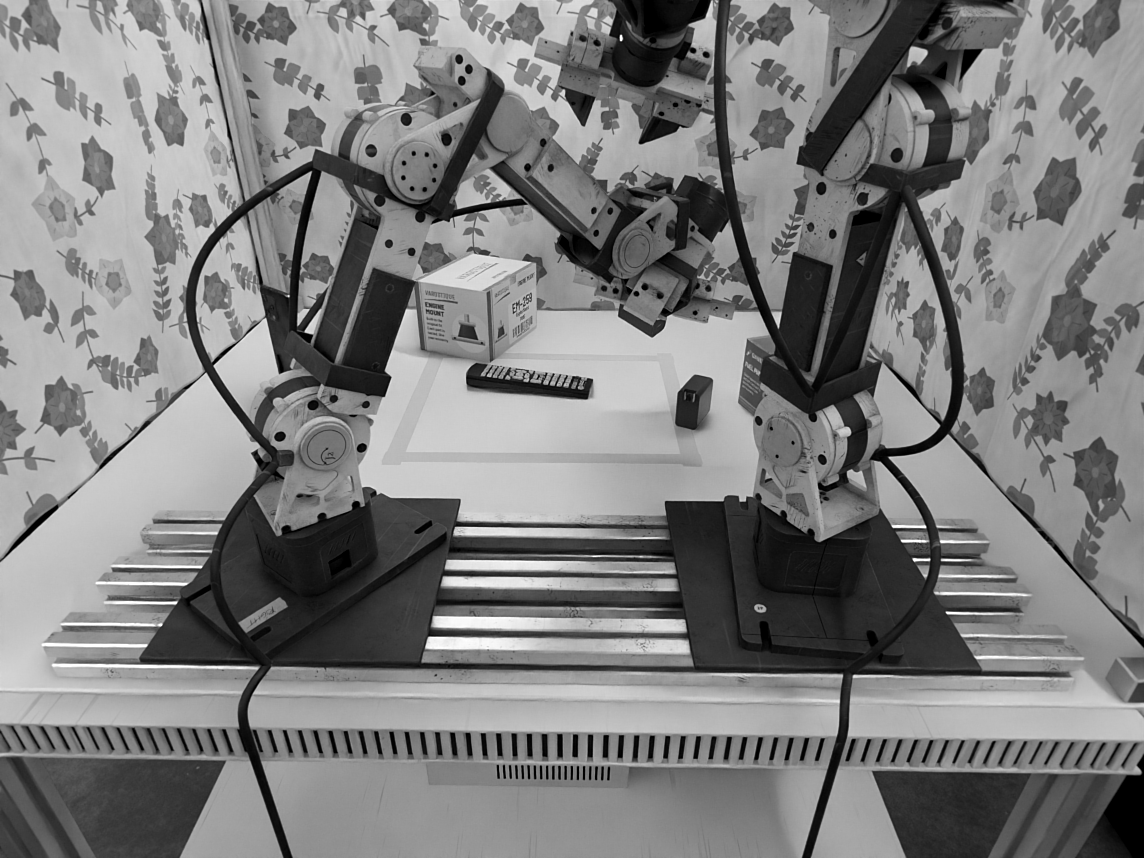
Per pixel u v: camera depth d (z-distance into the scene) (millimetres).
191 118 1111
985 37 417
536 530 727
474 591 655
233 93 1201
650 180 1295
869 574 645
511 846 1089
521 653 587
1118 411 685
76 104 862
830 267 505
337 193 1313
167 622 605
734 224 429
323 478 589
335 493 623
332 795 1161
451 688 602
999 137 877
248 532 714
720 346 1253
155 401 1028
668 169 1282
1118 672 596
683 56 671
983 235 908
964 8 394
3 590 707
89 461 883
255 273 1339
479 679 603
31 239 796
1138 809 1293
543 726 573
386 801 1152
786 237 1340
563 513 820
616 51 679
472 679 603
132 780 1438
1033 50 811
